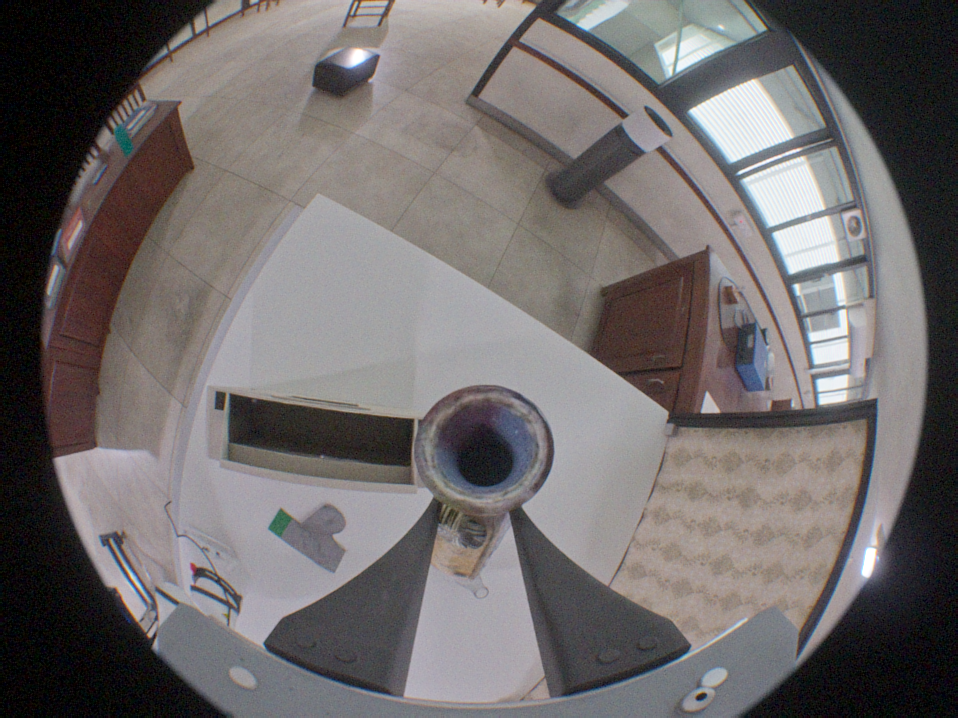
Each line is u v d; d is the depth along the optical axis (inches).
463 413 5.17
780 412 22.81
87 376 16.29
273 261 22.21
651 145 51.82
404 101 65.40
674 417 37.99
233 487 18.70
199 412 18.21
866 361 50.00
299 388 22.41
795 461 19.13
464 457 6.28
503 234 71.96
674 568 26.51
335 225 24.66
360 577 2.54
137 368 34.00
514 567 27.79
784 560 13.24
